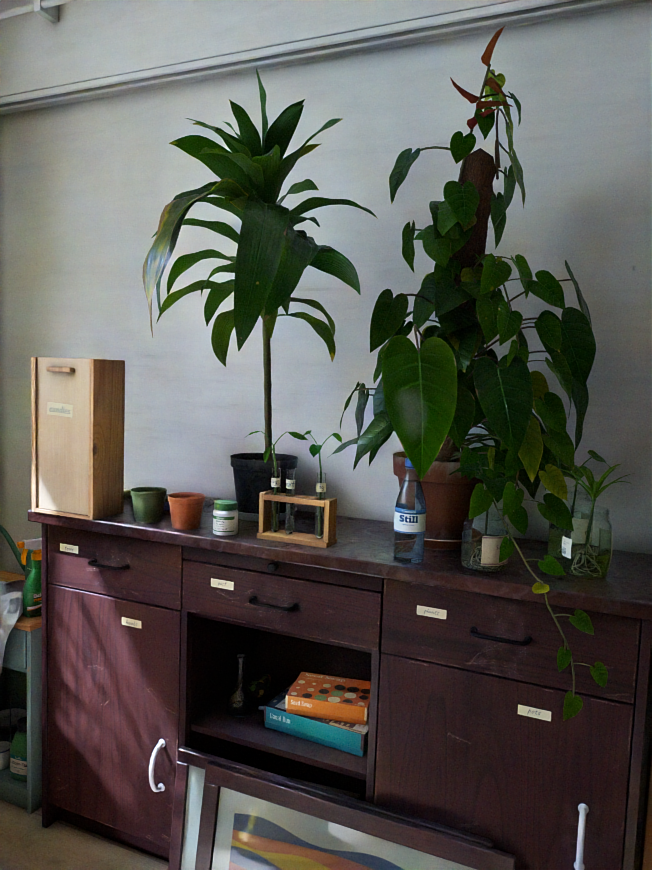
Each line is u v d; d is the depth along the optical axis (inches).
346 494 72.93
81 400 65.88
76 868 68.07
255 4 68.77
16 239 89.97
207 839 61.85
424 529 54.54
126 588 67.18
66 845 71.30
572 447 48.02
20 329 90.74
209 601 63.22
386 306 48.21
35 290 89.19
